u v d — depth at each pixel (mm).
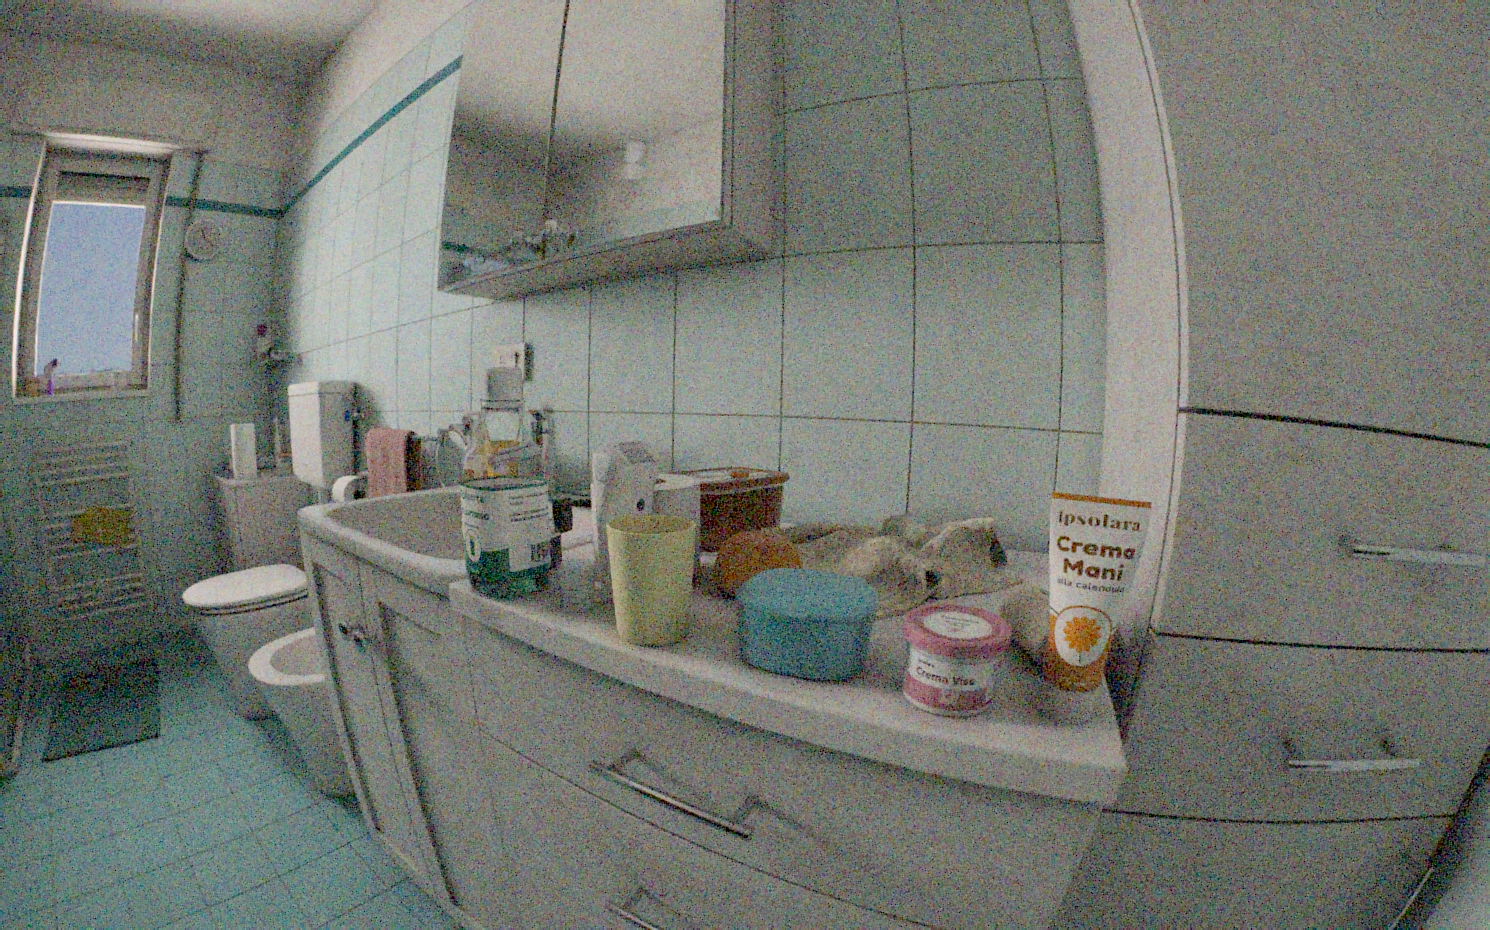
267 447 2168
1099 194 552
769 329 813
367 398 1518
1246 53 209
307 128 1874
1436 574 173
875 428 747
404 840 788
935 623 309
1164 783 299
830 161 731
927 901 290
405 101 1342
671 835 401
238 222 1860
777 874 350
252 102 1739
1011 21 560
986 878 269
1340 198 196
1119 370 498
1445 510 169
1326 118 186
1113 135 424
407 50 1356
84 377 1391
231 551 1725
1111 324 539
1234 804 265
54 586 1169
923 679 294
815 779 326
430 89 1263
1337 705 222
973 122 619
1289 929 211
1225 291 261
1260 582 263
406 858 804
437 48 1247
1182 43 236
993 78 593
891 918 305
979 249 644
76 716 945
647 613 380
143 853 639
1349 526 222
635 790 358
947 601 473
